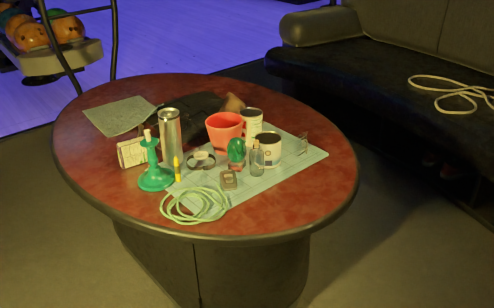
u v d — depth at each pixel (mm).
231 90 1698
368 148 2309
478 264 1588
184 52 3813
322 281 1544
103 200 1105
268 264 1216
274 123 1447
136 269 1617
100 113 1542
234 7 5283
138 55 3780
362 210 1881
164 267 1364
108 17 5039
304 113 1507
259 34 4237
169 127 1161
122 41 4167
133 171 1218
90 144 1358
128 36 4311
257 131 1287
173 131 1171
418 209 1875
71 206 1958
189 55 3738
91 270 1617
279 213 1043
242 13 5004
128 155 1216
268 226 1003
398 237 1728
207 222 1021
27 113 2818
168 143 1188
